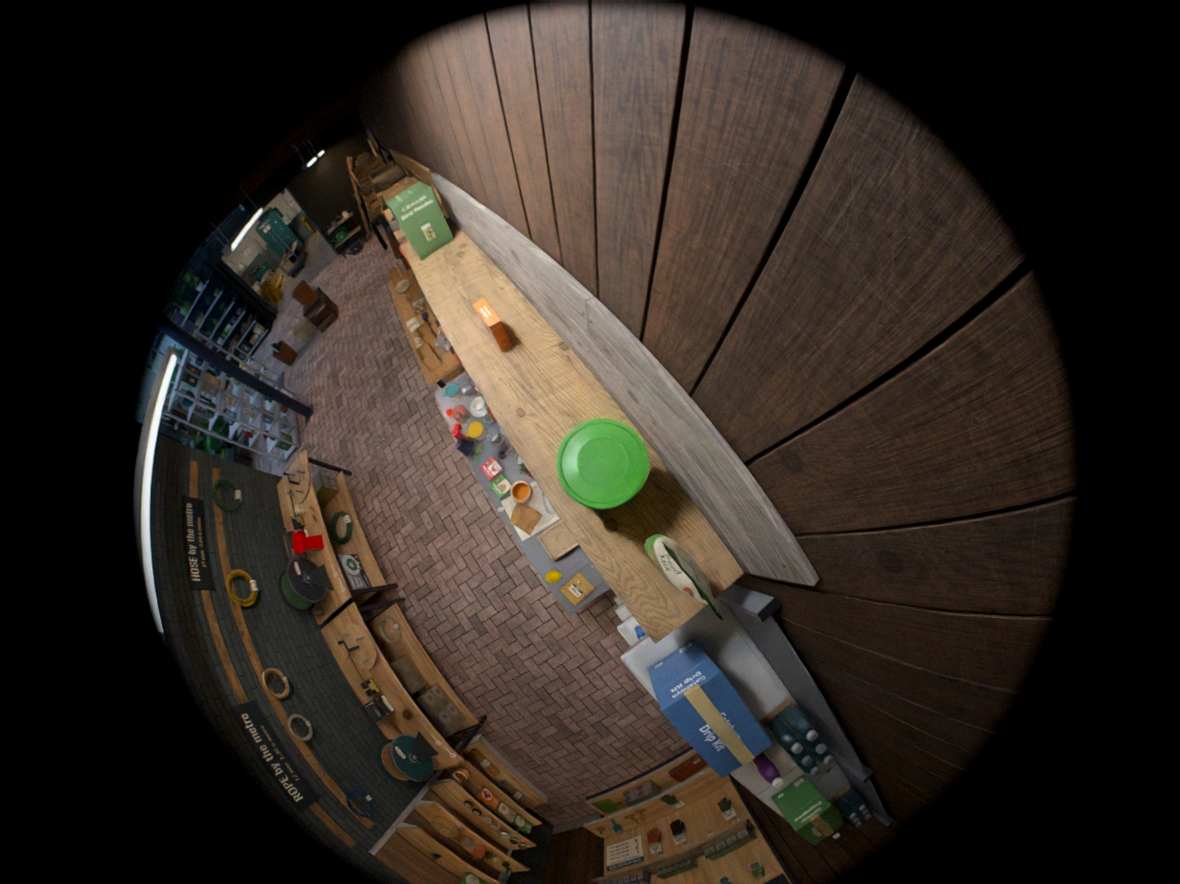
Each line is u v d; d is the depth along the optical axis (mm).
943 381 111
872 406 186
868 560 276
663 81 96
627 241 325
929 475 154
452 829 914
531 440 739
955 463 124
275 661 984
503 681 2352
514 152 322
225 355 2775
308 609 1510
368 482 2766
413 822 846
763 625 708
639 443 580
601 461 575
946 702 144
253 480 1602
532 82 152
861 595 314
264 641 989
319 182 2022
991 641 87
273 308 3445
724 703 626
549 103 181
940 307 86
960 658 132
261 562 1360
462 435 1873
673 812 1538
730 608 958
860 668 377
